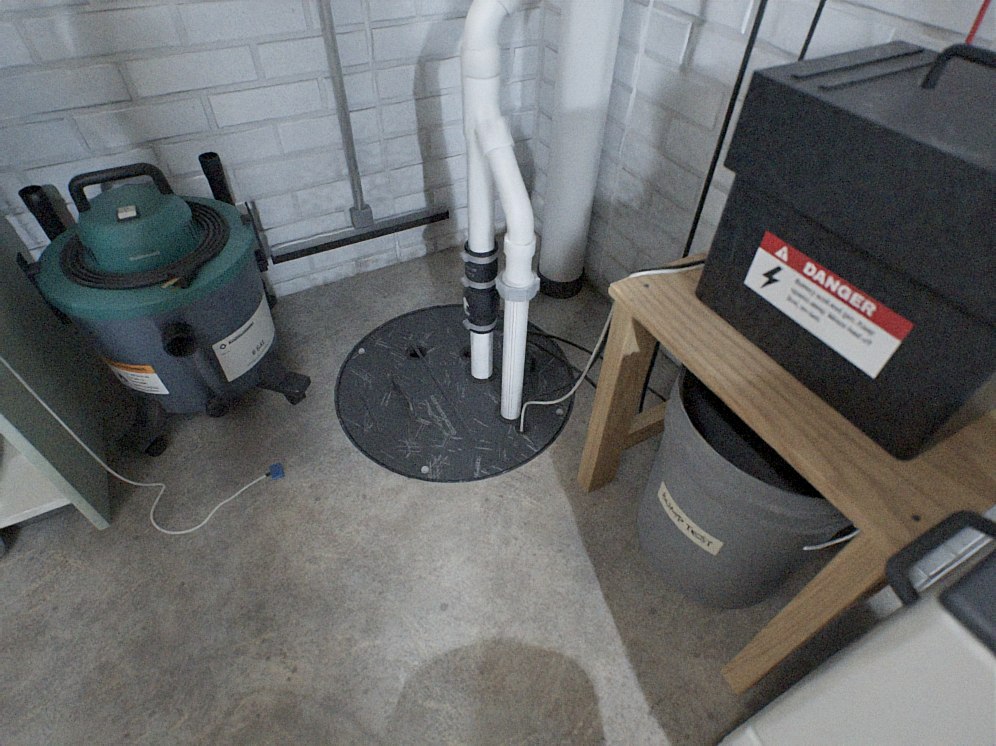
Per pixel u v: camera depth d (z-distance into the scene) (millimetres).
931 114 471
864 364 546
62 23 917
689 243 851
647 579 946
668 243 1183
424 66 1248
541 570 953
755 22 639
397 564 956
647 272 752
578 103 1116
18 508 890
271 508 1024
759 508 691
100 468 1044
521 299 936
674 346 670
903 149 446
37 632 868
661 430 1043
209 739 776
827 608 603
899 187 458
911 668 349
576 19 1018
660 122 1089
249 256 996
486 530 1003
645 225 1229
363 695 817
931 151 430
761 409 597
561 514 1028
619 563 965
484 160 895
